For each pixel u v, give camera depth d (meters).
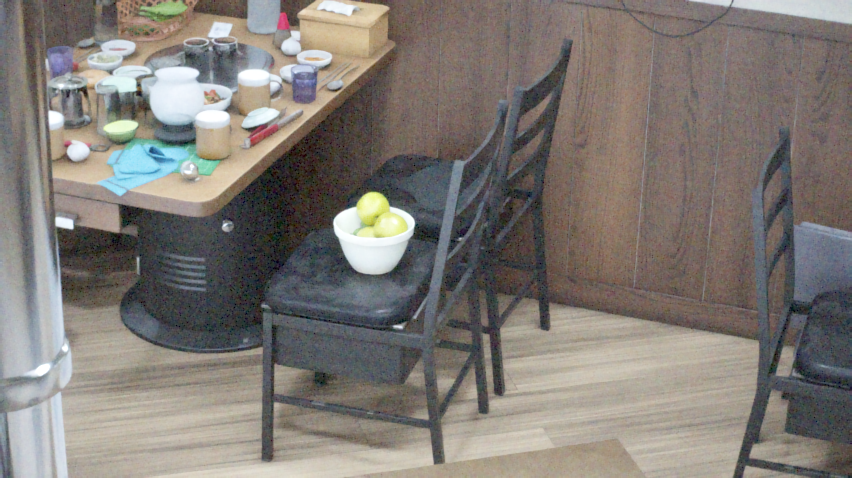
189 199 4.064
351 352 4.278
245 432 4.571
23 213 1.287
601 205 5.075
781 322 4.287
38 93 1.270
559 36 4.915
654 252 5.077
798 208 4.872
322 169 5.343
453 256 4.161
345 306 4.213
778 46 4.710
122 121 4.381
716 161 4.906
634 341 5.049
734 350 5.013
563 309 5.213
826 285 4.514
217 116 4.240
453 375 4.857
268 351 4.316
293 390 4.766
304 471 4.415
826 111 4.735
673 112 4.889
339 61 4.896
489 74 5.034
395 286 4.298
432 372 4.210
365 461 4.463
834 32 4.635
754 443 4.570
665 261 5.076
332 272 4.360
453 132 5.145
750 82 4.777
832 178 4.804
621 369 4.905
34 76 1.260
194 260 4.873
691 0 4.741
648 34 4.824
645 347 5.019
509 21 4.949
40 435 1.374
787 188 4.266
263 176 4.844
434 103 5.129
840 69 4.675
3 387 1.328
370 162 5.277
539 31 4.930
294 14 5.169
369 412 4.312
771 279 4.984
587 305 5.211
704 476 4.431
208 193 4.096
